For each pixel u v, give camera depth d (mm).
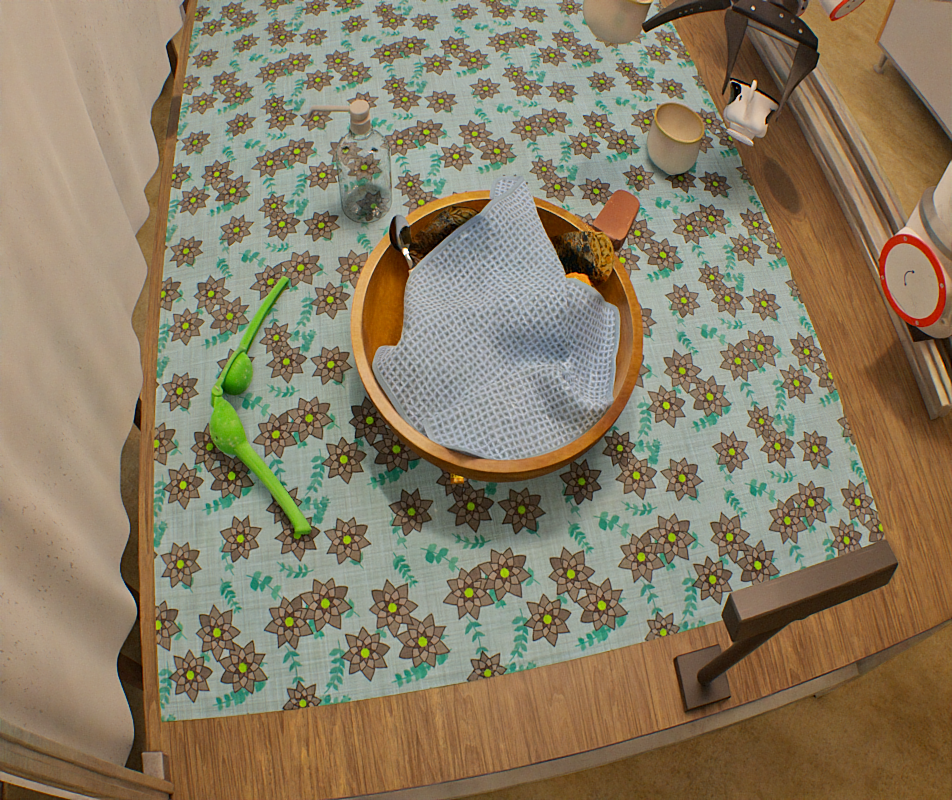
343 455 931
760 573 889
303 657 822
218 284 1032
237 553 868
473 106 1209
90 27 797
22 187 611
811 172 1206
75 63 795
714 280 1079
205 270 1042
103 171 860
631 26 899
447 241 927
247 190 1110
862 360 1039
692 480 940
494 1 1351
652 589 877
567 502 919
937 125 2531
